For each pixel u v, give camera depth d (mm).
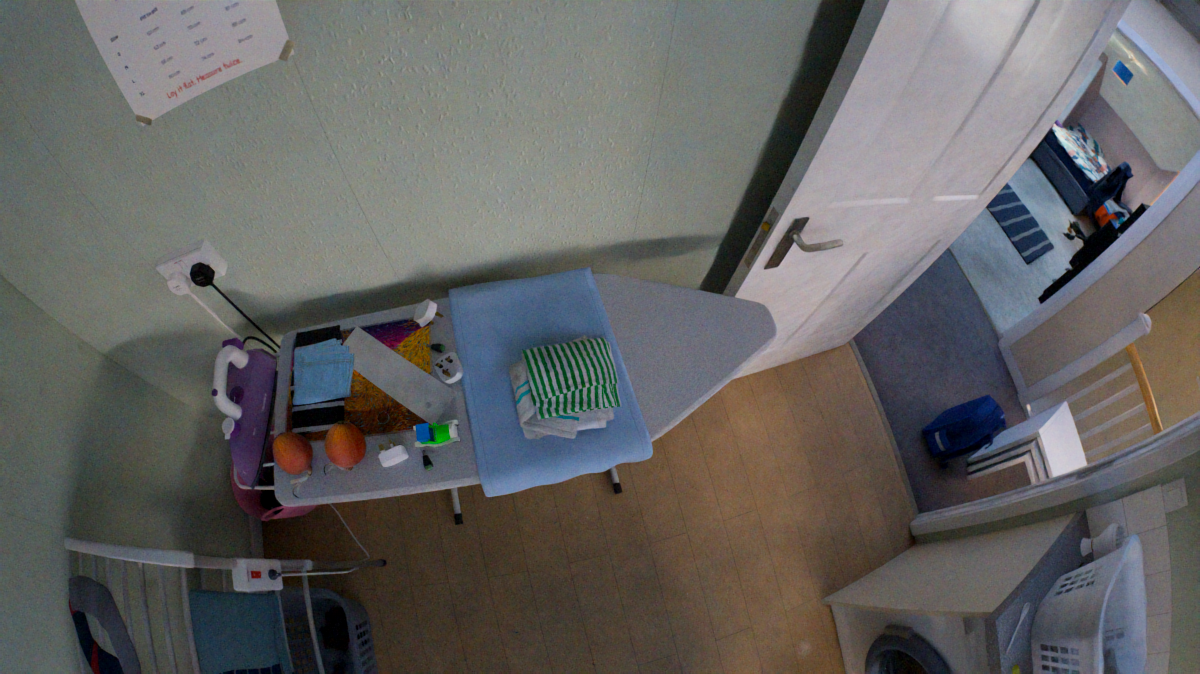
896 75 462
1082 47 335
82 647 258
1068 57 373
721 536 1435
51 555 322
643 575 1365
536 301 836
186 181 460
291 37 363
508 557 1376
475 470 682
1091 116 2746
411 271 852
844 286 1160
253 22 318
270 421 699
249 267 681
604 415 723
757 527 1450
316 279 781
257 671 518
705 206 888
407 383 743
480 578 1333
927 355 1833
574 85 565
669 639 1253
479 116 575
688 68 568
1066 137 2789
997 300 2069
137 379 826
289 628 1037
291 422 690
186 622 389
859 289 1229
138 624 521
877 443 1609
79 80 210
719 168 787
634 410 742
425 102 526
